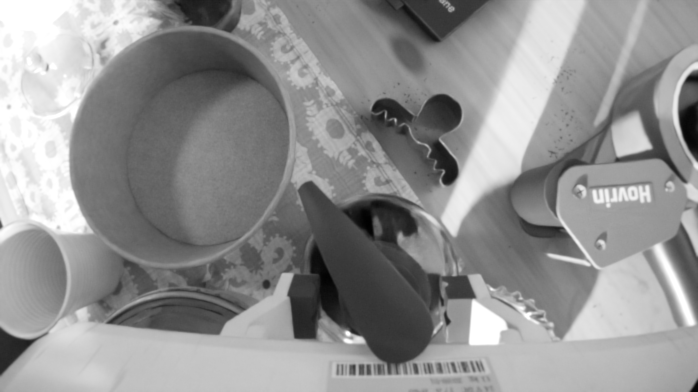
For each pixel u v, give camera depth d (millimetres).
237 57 267
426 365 87
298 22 307
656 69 228
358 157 280
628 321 237
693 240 241
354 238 95
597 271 247
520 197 242
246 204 274
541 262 253
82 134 249
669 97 213
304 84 295
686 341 79
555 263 251
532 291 250
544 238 255
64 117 314
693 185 201
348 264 94
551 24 284
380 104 280
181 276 277
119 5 329
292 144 224
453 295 128
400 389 82
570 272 249
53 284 264
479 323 122
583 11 283
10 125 320
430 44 291
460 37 290
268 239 276
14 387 83
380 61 293
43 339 102
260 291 269
